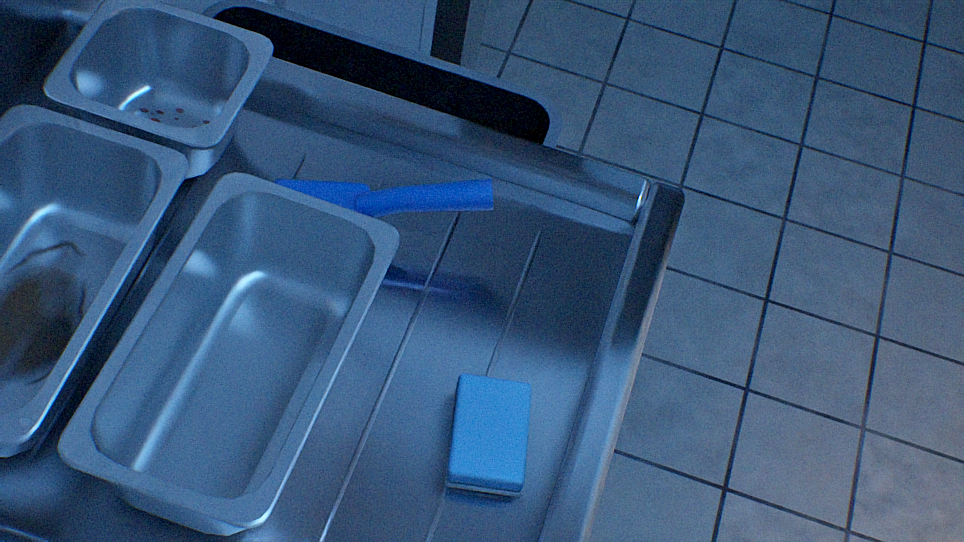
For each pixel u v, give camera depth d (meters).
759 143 2.841
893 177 2.830
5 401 1.233
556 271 1.405
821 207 2.756
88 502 1.190
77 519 1.180
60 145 1.322
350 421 1.270
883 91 2.980
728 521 2.306
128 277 1.276
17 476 1.197
